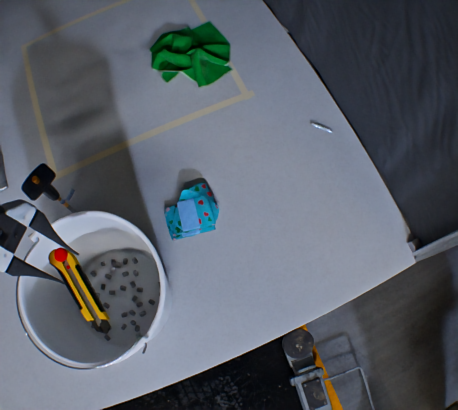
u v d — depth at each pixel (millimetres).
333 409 1562
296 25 1180
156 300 997
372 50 865
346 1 863
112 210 1072
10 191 1091
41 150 1129
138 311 988
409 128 873
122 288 994
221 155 1117
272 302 999
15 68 1229
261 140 1130
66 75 1209
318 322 1680
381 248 1036
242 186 1090
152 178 1098
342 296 1001
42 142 1136
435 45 649
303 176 1098
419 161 887
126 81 1194
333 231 1052
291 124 1145
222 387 1602
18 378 931
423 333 1650
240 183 1092
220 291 1008
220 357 959
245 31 1251
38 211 581
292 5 1134
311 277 1016
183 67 1185
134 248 1002
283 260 1030
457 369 1586
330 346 1648
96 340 947
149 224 1060
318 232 1051
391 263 1024
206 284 1013
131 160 1115
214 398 1587
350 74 1018
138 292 1003
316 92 1178
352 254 1033
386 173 1078
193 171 1103
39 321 757
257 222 1060
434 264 1745
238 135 1135
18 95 1192
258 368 1625
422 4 616
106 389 932
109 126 1148
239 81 1189
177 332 978
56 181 1098
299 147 1123
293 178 1096
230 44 1230
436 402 1542
